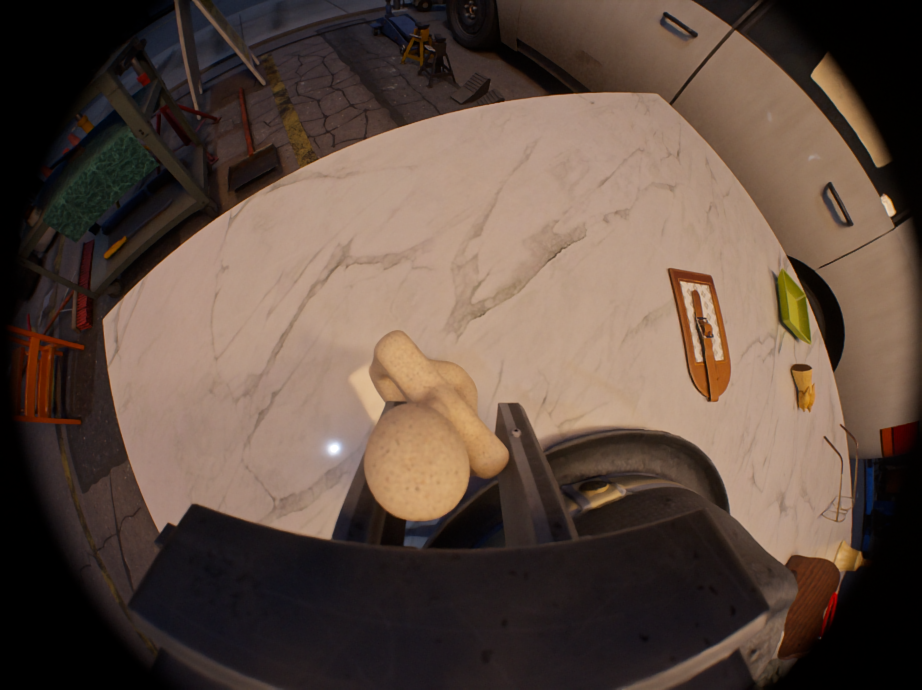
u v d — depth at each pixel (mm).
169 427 135
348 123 1123
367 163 202
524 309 189
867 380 416
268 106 1115
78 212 354
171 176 742
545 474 61
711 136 684
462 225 198
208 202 799
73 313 596
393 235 189
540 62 1163
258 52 1284
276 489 141
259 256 173
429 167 208
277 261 174
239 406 149
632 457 173
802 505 188
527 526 51
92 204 388
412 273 184
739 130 573
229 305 162
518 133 233
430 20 1574
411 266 185
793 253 611
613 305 200
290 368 160
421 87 1254
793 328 226
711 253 237
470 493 158
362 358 168
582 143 243
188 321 154
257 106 1110
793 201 527
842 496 191
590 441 161
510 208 207
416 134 216
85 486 515
